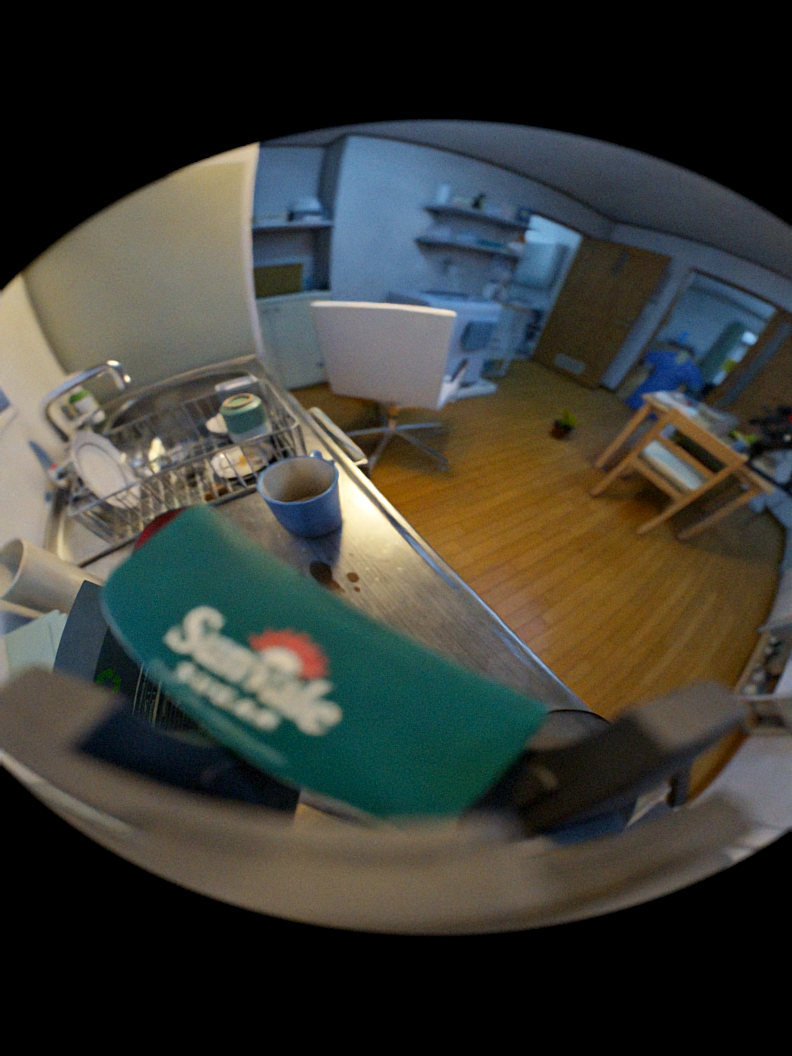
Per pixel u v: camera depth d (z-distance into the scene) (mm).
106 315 269
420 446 1528
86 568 253
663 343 3765
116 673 85
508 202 861
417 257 1267
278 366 1678
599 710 917
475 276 1592
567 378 2814
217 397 661
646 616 1205
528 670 275
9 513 168
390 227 948
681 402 1143
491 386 2139
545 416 2131
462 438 1788
